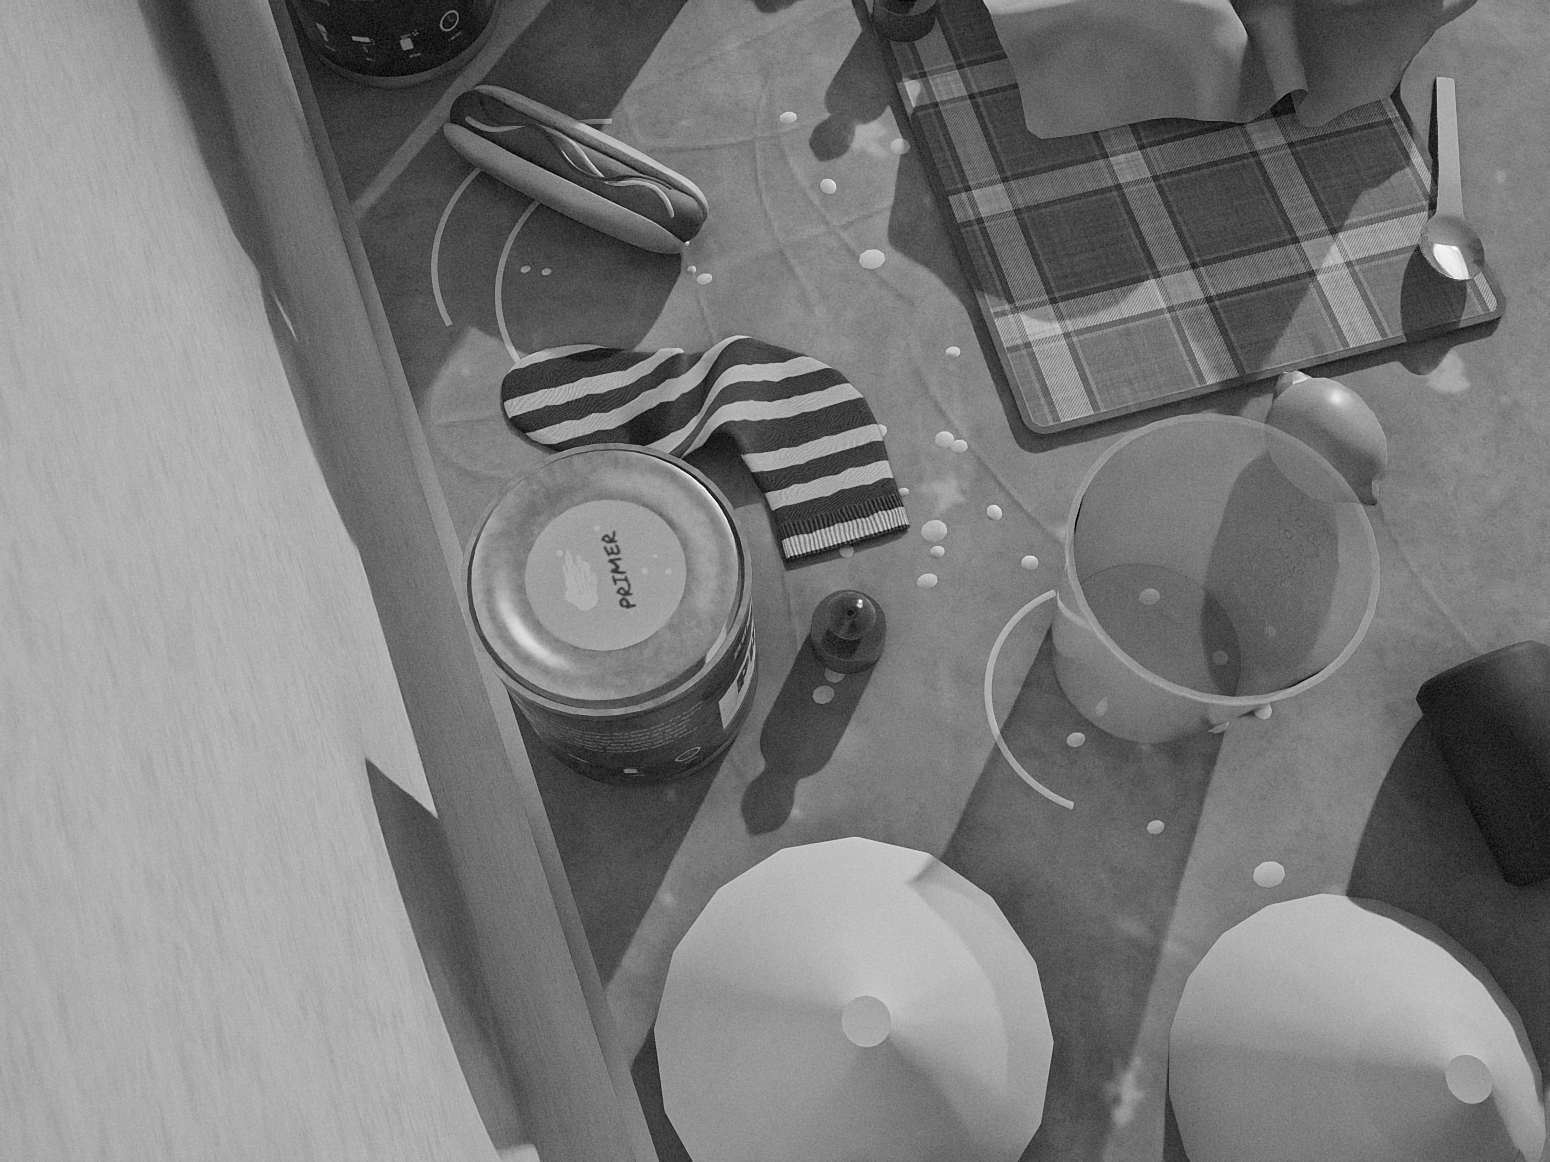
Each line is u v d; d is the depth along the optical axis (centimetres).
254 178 79.5
